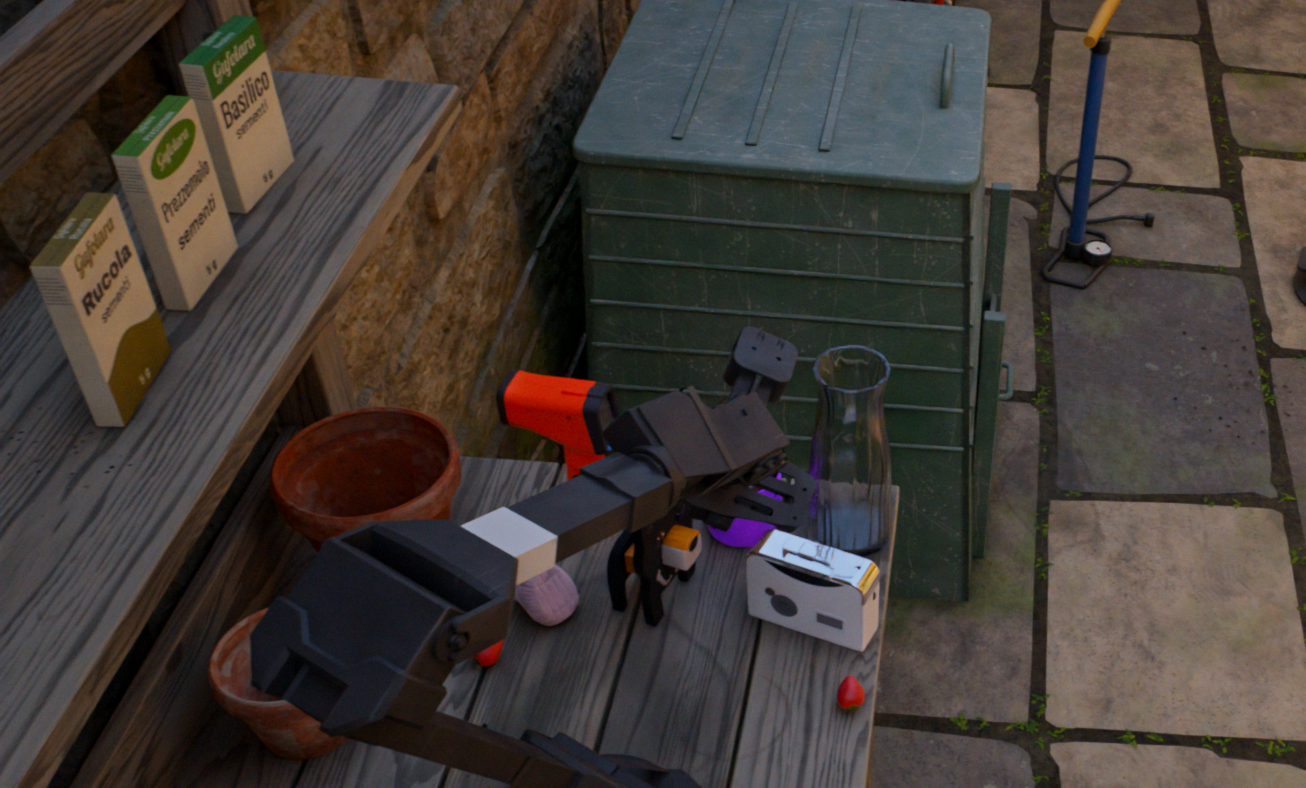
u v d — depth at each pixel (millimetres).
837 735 1267
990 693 2398
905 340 2213
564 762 996
